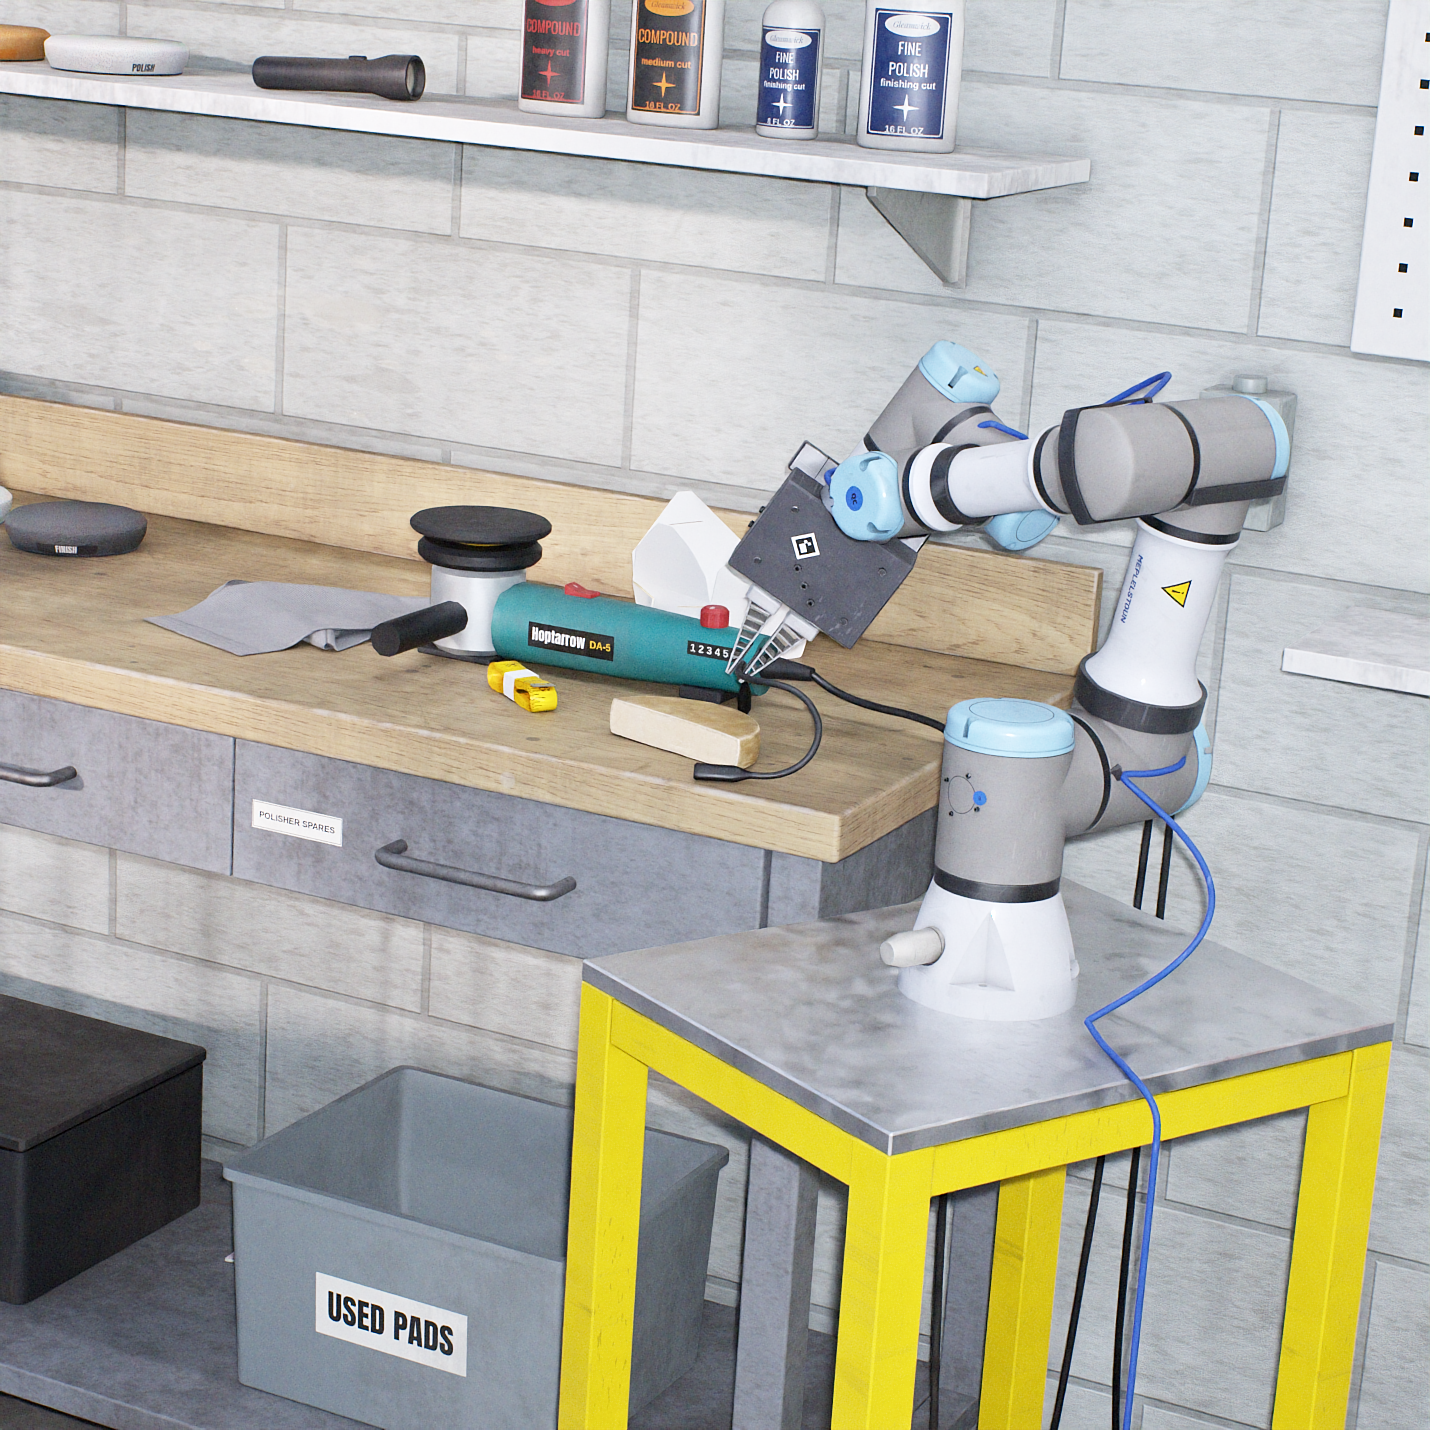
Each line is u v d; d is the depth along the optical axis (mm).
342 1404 2882
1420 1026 2802
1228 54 2702
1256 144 2707
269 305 3210
